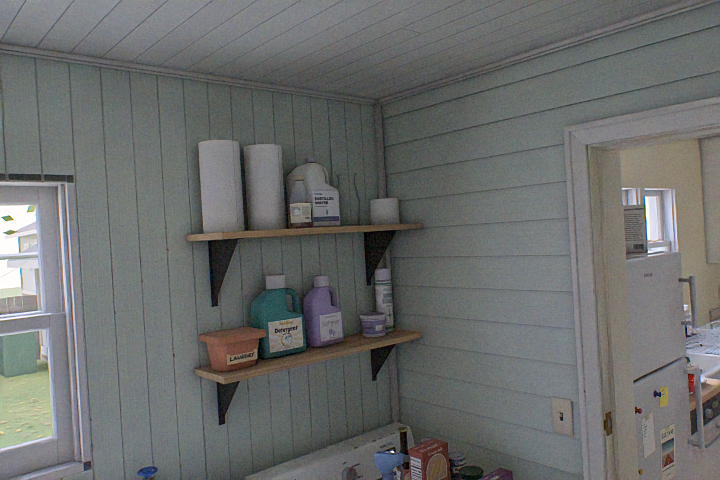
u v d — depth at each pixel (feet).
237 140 6.358
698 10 4.814
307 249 6.932
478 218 6.614
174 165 5.870
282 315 6.235
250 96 6.488
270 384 6.523
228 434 6.164
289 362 5.931
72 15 4.391
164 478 5.684
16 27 4.558
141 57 5.452
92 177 5.343
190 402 5.890
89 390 5.263
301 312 6.840
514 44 5.727
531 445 6.232
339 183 7.299
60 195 5.224
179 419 5.807
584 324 5.648
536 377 6.147
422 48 5.681
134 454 5.502
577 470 5.830
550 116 5.888
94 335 5.304
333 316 6.744
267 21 4.743
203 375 5.762
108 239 5.417
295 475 5.998
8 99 4.917
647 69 5.143
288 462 6.225
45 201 5.359
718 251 15.552
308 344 6.676
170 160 5.844
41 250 5.329
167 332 5.758
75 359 5.246
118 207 5.488
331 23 4.872
